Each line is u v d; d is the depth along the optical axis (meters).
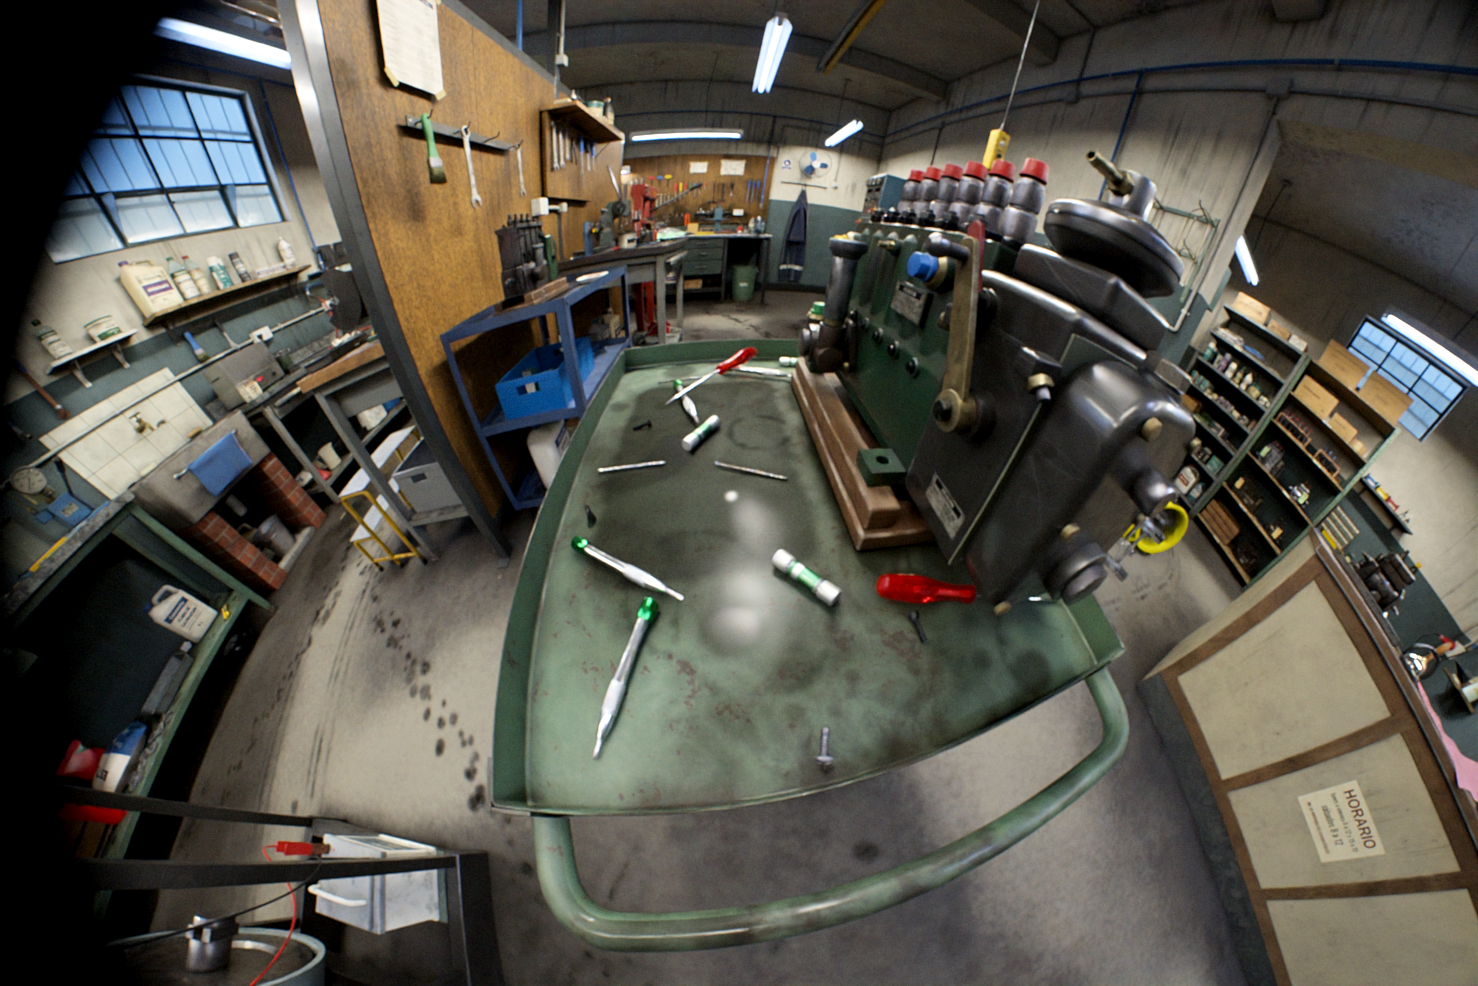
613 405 0.362
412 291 0.286
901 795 0.752
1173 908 0.392
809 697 0.195
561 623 0.184
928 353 0.215
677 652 0.196
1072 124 0.845
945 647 0.233
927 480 0.226
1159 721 0.915
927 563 0.282
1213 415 2.109
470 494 0.700
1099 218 0.079
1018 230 0.146
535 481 1.045
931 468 0.219
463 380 0.597
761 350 0.494
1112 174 0.068
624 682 0.168
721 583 0.235
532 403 0.766
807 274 4.227
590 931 0.061
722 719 0.176
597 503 0.258
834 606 0.241
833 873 0.586
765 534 0.272
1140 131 0.558
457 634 0.682
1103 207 0.075
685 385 0.413
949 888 0.570
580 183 0.868
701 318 2.958
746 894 0.511
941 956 0.425
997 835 0.130
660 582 0.217
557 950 0.246
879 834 0.672
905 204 0.242
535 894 0.326
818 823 0.675
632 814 0.105
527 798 0.105
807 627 0.226
